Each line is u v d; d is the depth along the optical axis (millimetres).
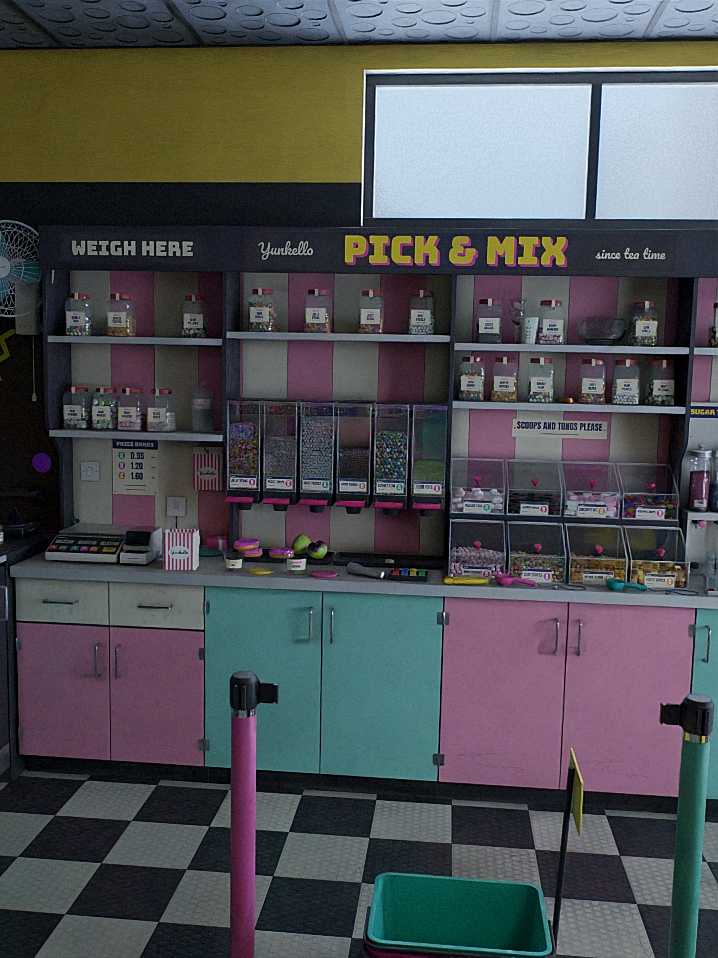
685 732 2181
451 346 3701
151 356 4080
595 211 3892
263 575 3577
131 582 3636
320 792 3715
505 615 3501
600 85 3832
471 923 2431
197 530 3679
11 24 3718
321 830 3410
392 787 3699
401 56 3840
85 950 2685
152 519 4167
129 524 4181
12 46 3979
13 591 3698
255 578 3543
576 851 3299
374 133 3946
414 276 3925
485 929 2428
